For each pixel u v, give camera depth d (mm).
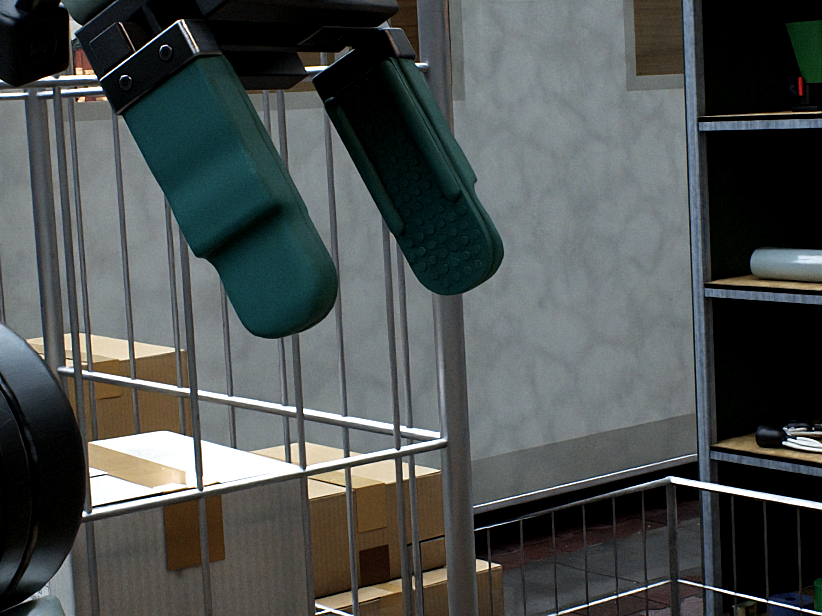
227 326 1693
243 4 478
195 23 467
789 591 4181
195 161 467
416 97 556
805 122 3635
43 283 1952
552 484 5163
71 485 634
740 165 3994
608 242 5261
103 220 4227
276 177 463
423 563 2458
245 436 4504
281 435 4572
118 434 2917
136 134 474
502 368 5027
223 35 506
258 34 522
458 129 4888
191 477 1386
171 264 1755
